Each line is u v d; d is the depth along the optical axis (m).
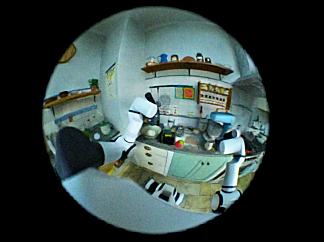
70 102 0.295
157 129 0.710
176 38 0.381
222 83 0.426
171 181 0.717
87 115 0.622
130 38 0.317
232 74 0.262
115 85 0.522
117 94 0.551
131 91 0.714
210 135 0.470
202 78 0.556
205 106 0.678
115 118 0.725
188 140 0.558
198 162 0.443
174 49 0.514
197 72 0.557
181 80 0.700
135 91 0.783
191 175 0.549
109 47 0.339
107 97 0.662
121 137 0.305
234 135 0.109
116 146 0.214
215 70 0.370
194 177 0.555
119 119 0.682
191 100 0.746
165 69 0.702
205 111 0.700
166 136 0.505
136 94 0.815
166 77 0.767
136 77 0.728
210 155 0.332
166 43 0.492
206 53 0.341
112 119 0.782
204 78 0.542
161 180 0.756
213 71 0.413
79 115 0.480
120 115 0.643
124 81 0.570
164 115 0.932
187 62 0.434
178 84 0.741
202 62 0.351
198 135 0.615
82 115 0.532
